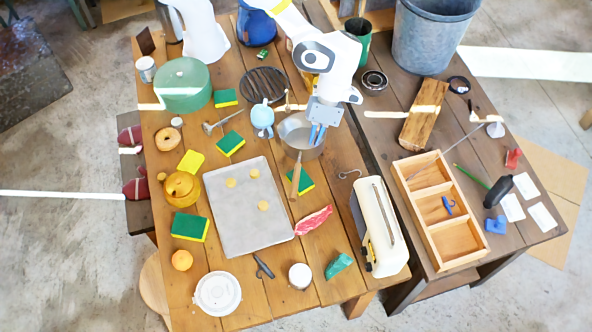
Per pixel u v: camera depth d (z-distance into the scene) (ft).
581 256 6.568
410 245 4.386
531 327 6.051
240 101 5.093
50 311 6.277
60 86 8.205
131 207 5.528
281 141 4.805
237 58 5.439
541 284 6.368
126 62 8.810
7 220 7.048
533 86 8.346
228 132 4.877
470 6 4.880
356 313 5.837
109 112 8.162
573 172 7.319
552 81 8.414
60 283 6.500
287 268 4.096
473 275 5.988
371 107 5.144
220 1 9.696
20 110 7.950
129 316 6.253
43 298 6.377
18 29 7.812
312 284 4.015
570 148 7.600
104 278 6.545
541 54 8.796
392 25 5.762
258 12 5.121
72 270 6.608
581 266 6.485
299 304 3.924
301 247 4.199
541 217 4.395
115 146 7.767
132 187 5.611
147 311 6.292
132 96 8.344
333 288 3.993
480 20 9.312
